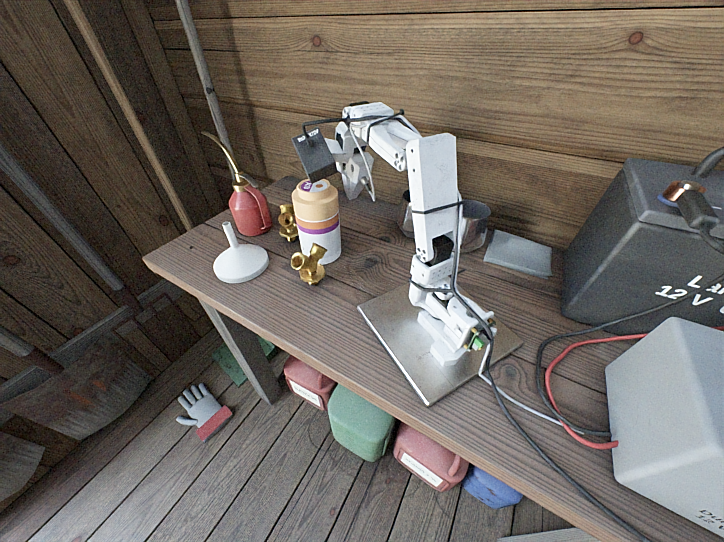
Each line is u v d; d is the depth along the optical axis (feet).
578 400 1.106
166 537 2.629
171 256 1.842
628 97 1.276
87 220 2.569
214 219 2.178
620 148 1.392
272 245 1.911
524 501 2.769
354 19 1.680
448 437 1.020
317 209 1.464
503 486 2.445
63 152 2.283
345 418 2.644
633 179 1.183
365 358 1.262
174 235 3.331
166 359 3.830
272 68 2.150
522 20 1.314
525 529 2.619
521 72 1.415
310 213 1.480
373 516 2.709
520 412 1.077
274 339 1.390
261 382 3.102
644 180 1.151
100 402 2.978
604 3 1.171
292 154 2.583
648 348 0.969
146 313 3.278
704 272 1.001
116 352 3.054
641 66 1.202
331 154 1.305
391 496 2.819
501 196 1.831
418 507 2.752
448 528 2.635
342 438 2.931
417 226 1.080
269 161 2.805
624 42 1.187
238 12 2.043
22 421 2.661
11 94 1.962
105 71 2.152
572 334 1.280
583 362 1.227
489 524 2.650
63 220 2.235
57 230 2.414
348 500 2.803
